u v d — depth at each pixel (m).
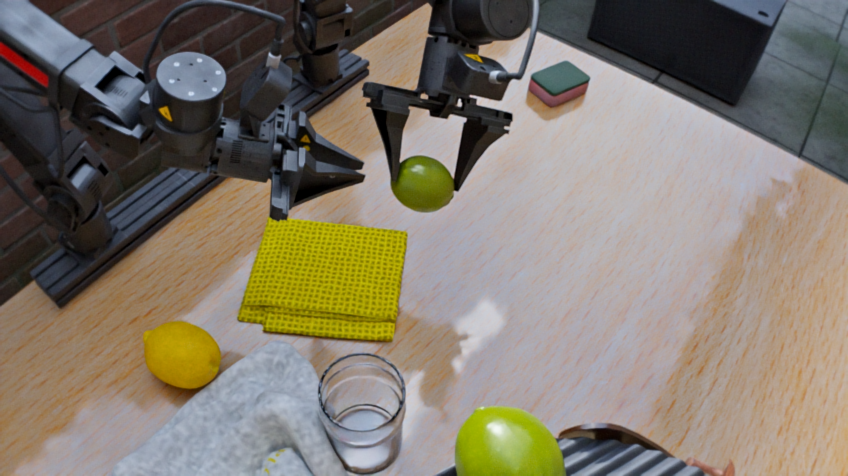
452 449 0.698
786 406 0.747
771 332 0.817
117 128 0.568
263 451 0.654
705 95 2.341
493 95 0.587
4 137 0.646
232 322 0.784
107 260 0.817
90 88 0.556
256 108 0.569
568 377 0.762
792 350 0.800
